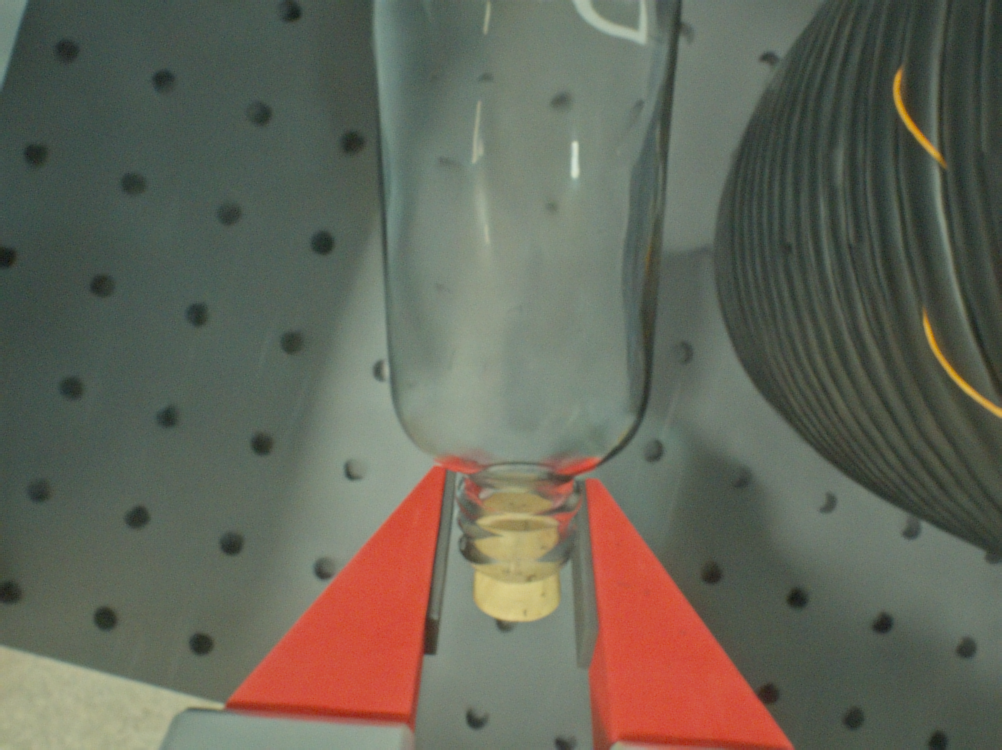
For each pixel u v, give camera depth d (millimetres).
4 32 364
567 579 395
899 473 243
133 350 379
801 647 403
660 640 103
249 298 382
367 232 385
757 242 277
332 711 90
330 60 383
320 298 384
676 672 99
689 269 396
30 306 376
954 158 155
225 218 393
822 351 242
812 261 231
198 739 84
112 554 380
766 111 288
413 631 101
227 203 383
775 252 263
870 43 200
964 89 152
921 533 406
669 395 396
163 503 381
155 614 382
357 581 108
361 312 386
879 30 190
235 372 382
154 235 379
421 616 104
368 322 386
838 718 405
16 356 376
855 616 404
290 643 98
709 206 396
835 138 213
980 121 150
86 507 379
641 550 118
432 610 106
